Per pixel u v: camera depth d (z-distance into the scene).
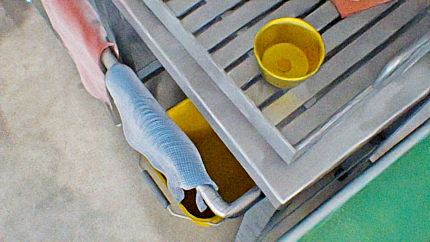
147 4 0.512
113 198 1.350
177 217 1.335
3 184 1.357
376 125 0.481
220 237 1.317
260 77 0.498
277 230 1.328
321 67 0.486
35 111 1.444
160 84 1.489
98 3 0.817
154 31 0.516
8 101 1.454
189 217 1.077
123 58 1.043
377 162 0.467
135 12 0.525
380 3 0.514
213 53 0.508
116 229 1.318
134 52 1.302
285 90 0.487
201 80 0.495
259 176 0.462
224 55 0.489
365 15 0.512
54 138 1.413
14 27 1.553
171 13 0.472
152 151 0.571
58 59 1.513
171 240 1.311
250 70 0.483
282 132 0.459
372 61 0.491
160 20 0.508
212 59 0.454
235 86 0.444
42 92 1.468
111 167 1.384
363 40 0.500
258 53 0.461
